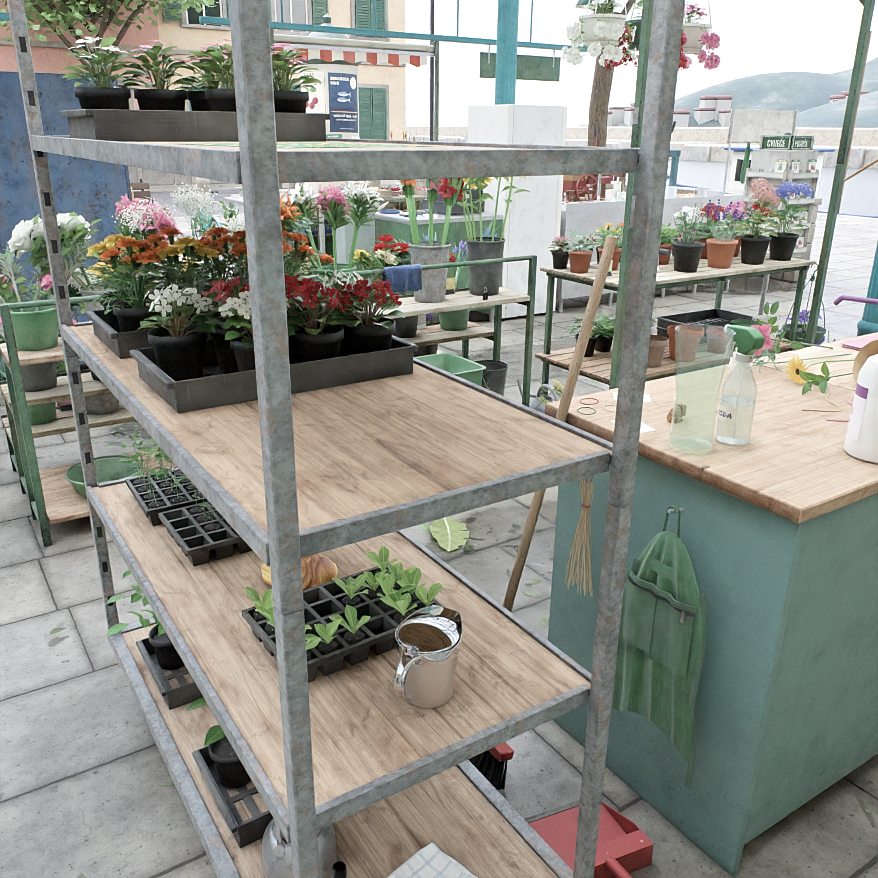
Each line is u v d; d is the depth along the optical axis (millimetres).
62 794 1981
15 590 2846
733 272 4492
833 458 1661
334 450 1208
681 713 1728
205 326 1486
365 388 1497
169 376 1490
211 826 1633
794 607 1555
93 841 1851
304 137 1686
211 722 1926
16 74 4584
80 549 3125
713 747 1751
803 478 1564
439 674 1275
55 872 1774
